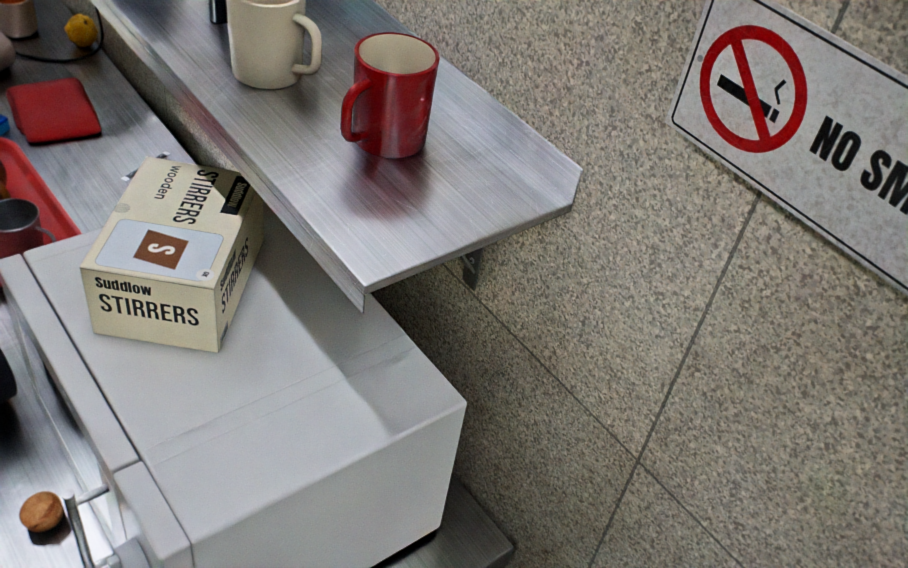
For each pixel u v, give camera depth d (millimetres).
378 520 1044
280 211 838
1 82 1771
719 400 806
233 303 1031
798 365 721
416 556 1152
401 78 816
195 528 842
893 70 572
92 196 1565
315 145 880
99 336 993
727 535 860
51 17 1970
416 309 1208
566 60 814
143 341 997
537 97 863
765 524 813
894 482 685
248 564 921
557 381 1000
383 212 820
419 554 1154
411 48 875
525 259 969
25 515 1084
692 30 692
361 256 773
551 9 807
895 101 578
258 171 847
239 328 1030
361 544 1057
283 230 1161
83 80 1814
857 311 660
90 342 985
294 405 961
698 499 876
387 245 788
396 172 866
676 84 722
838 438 714
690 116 716
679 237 777
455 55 945
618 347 894
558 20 805
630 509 972
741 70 663
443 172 876
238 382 973
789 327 715
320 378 993
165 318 968
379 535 1072
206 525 846
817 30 605
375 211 819
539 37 832
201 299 943
